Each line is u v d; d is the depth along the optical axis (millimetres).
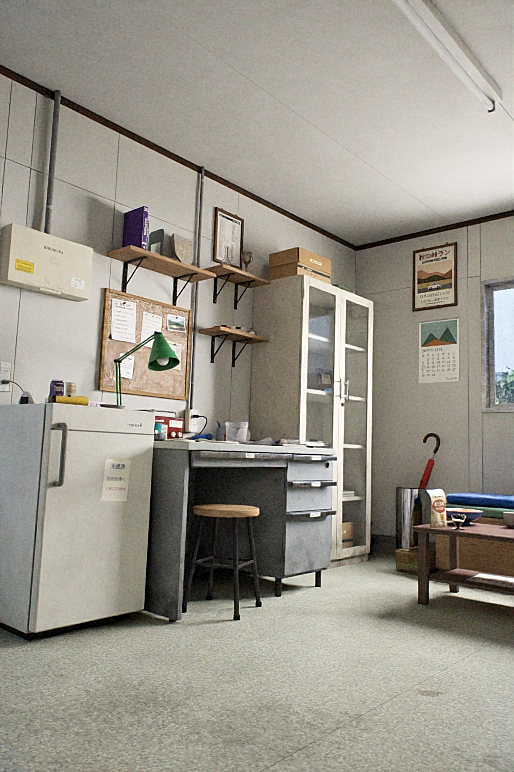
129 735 1471
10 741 1423
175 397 3342
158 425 2913
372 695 1769
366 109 2949
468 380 4144
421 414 4336
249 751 1413
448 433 4188
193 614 2570
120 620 2444
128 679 1825
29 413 2295
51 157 2837
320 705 1685
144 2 2297
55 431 2202
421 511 4071
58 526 2191
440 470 4195
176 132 3223
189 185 3534
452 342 4239
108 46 2555
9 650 2047
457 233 4314
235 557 2569
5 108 2715
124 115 3077
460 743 1491
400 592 3129
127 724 1529
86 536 2274
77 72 2739
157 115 3066
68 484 2230
